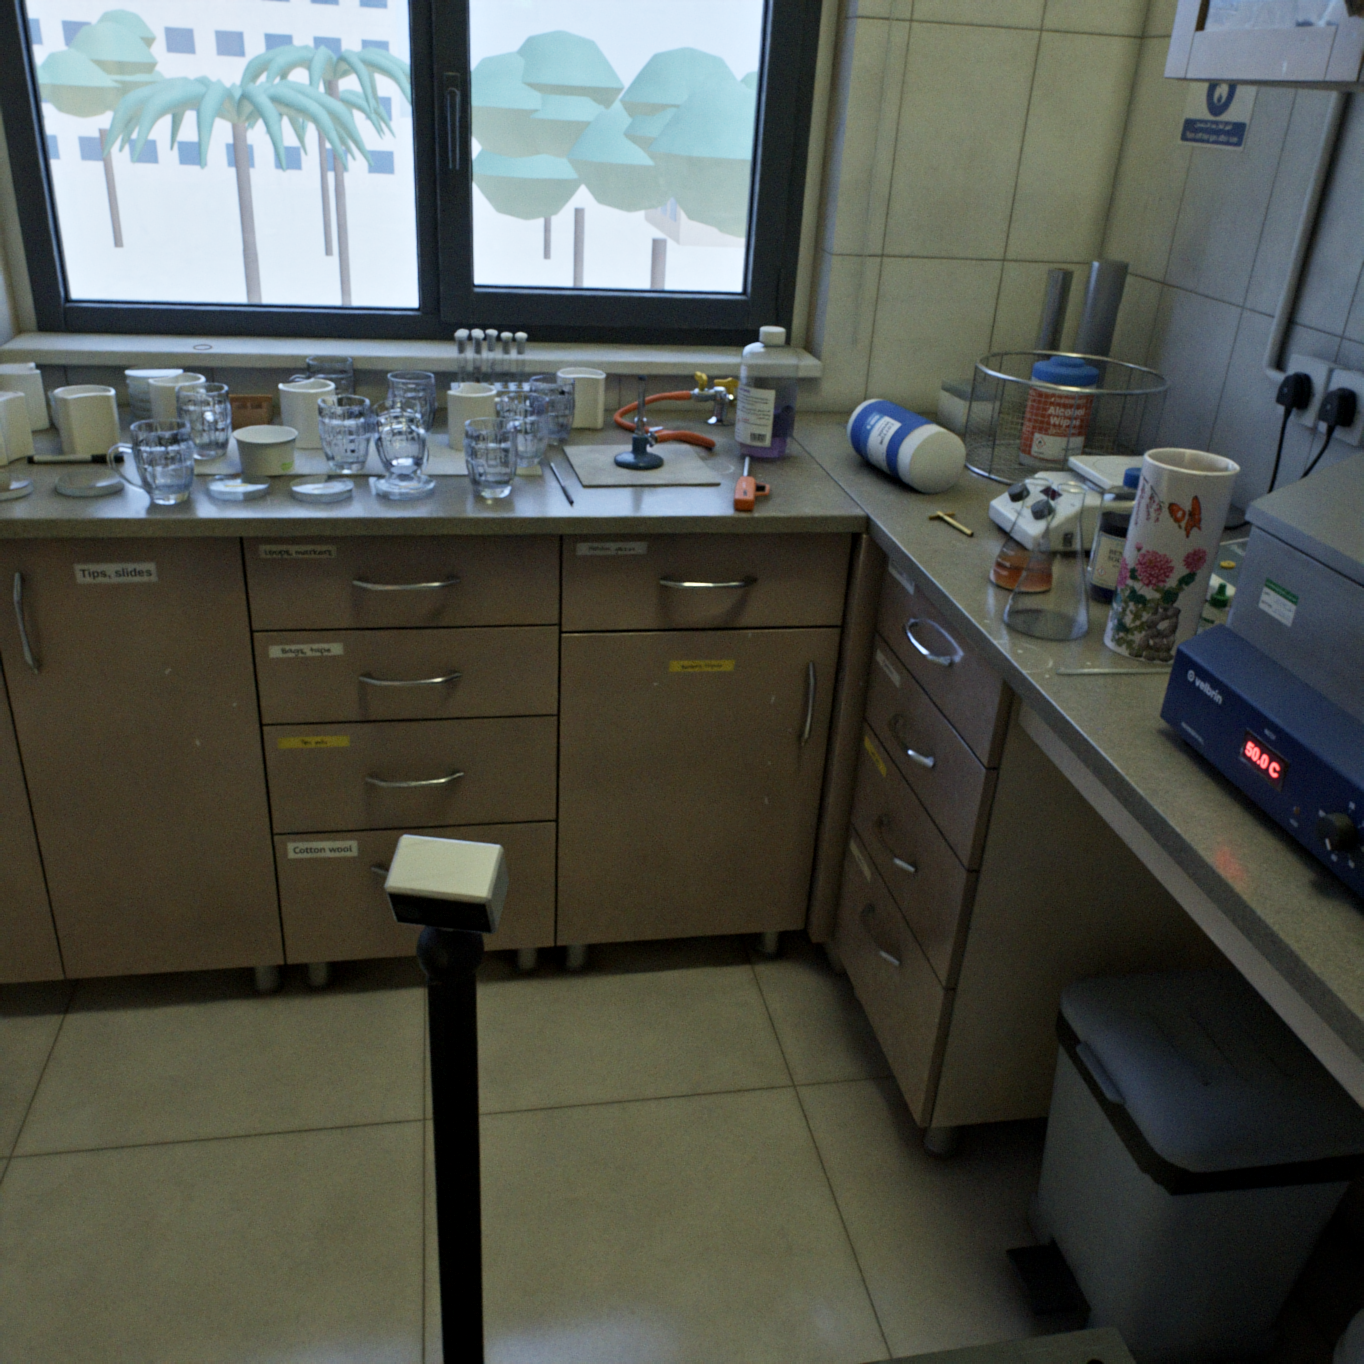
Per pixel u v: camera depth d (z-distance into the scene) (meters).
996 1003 1.776
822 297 2.435
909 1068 1.892
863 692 2.038
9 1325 1.596
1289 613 1.153
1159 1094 1.475
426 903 0.484
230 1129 1.905
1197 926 1.780
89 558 1.757
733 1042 2.139
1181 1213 1.461
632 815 2.109
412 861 0.488
